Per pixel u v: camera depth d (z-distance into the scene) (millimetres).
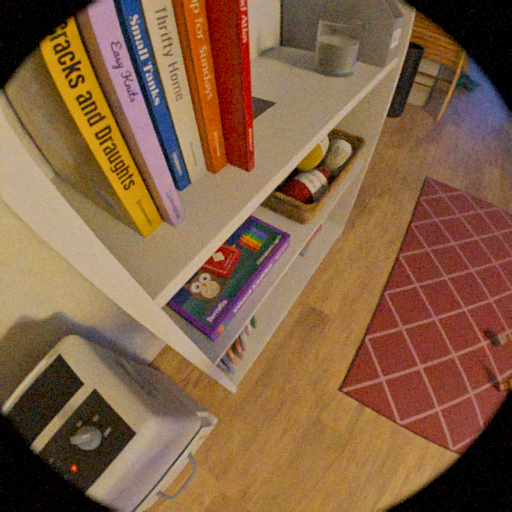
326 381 782
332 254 1046
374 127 672
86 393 327
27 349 431
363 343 835
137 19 152
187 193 279
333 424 711
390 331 851
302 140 325
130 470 299
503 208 1149
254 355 766
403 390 742
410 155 1398
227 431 716
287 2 470
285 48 545
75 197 288
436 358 787
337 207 968
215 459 674
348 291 951
